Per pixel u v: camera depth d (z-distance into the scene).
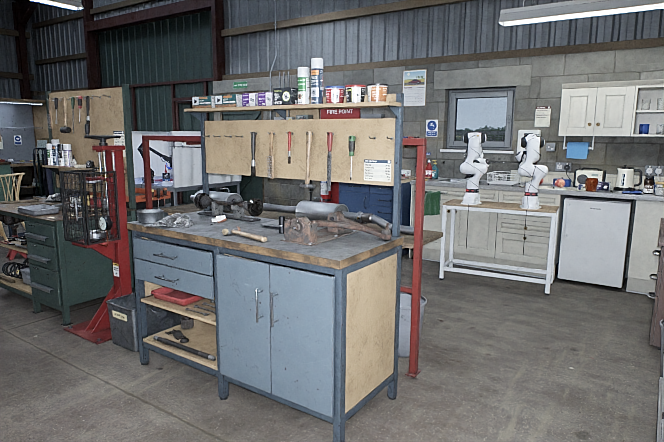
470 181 4.713
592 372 2.975
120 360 3.093
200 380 2.851
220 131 3.145
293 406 2.351
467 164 4.693
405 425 2.422
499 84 5.410
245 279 2.384
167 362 3.071
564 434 2.355
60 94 4.433
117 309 3.228
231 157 3.121
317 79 2.565
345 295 2.119
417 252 2.809
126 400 2.630
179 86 8.863
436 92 5.828
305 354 2.230
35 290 3.803
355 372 2.277
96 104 4.133
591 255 4.602
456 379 2.882
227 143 3.124
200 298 2.929
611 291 4.531
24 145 11.147
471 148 4.701
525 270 4.797
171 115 9.070
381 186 5.782
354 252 2.183
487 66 5.457
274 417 2.484
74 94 4.303
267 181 7.531
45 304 3.783
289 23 7.046
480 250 5.201
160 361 3.084
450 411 2.547
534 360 3.131
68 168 4.304
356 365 2.279
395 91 6.124
